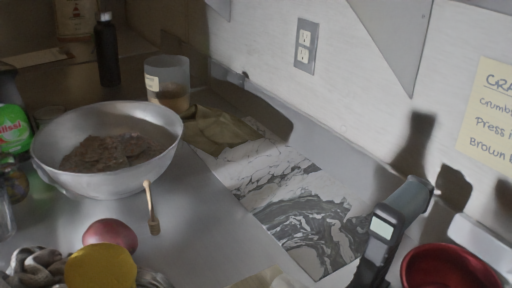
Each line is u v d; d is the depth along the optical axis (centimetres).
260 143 89.3
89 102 106.4
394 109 61.9
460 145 52.0
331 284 53.5
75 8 162.1
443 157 55.5
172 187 72.6
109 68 113.9
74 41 168.2
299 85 82.9
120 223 53.8
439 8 49.6
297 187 74.4
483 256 50.8
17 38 170.5
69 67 134.6
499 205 48.6
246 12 93.9
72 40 167.9
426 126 57.0
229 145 87.4
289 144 89.3
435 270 54.3
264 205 68.9
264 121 96.6
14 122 71.5
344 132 74.2
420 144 58.9
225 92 111.9
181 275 53.5
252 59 97.2
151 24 164.0
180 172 77.3
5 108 69.1
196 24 121.9
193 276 53.6
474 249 52.0
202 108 95.4
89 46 161.4
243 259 57.2
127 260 36.5
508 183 46.8
